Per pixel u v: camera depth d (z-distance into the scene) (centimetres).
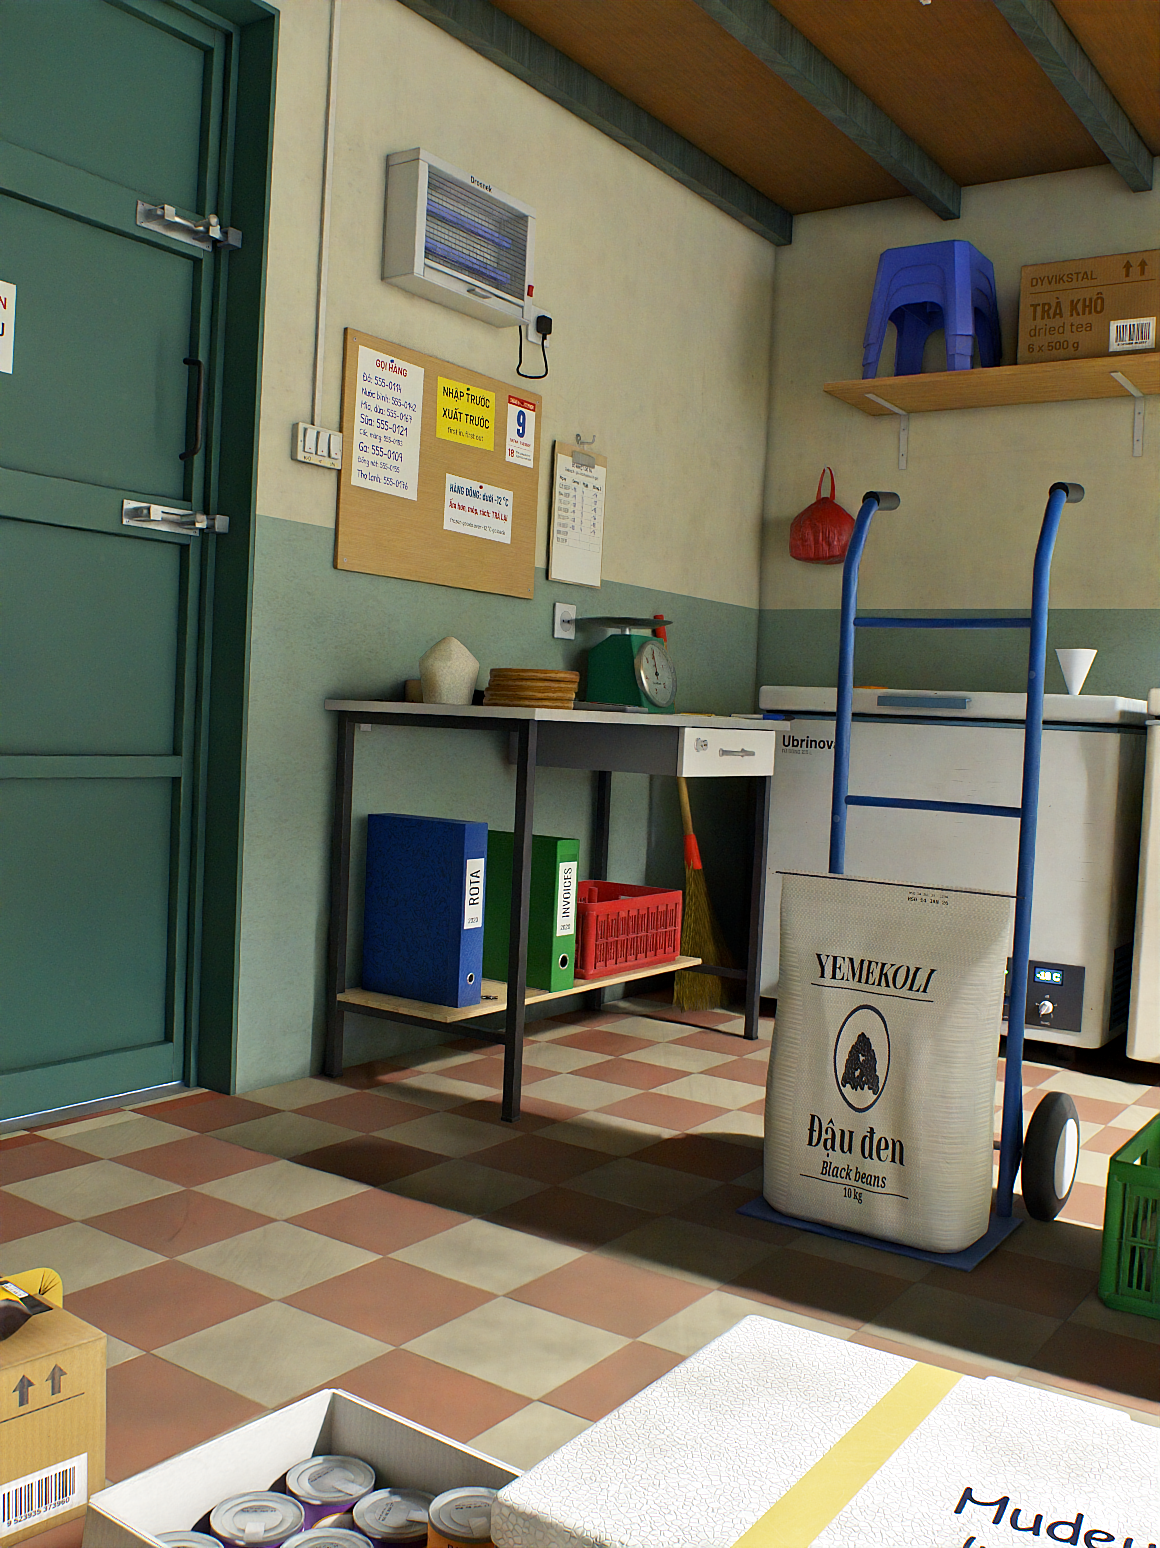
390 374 291.7
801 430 424.5
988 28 303.0
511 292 316.3
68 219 244.6
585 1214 214.0
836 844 231.2
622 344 363.5
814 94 321.5
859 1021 207.4
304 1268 187.8
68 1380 124.6
